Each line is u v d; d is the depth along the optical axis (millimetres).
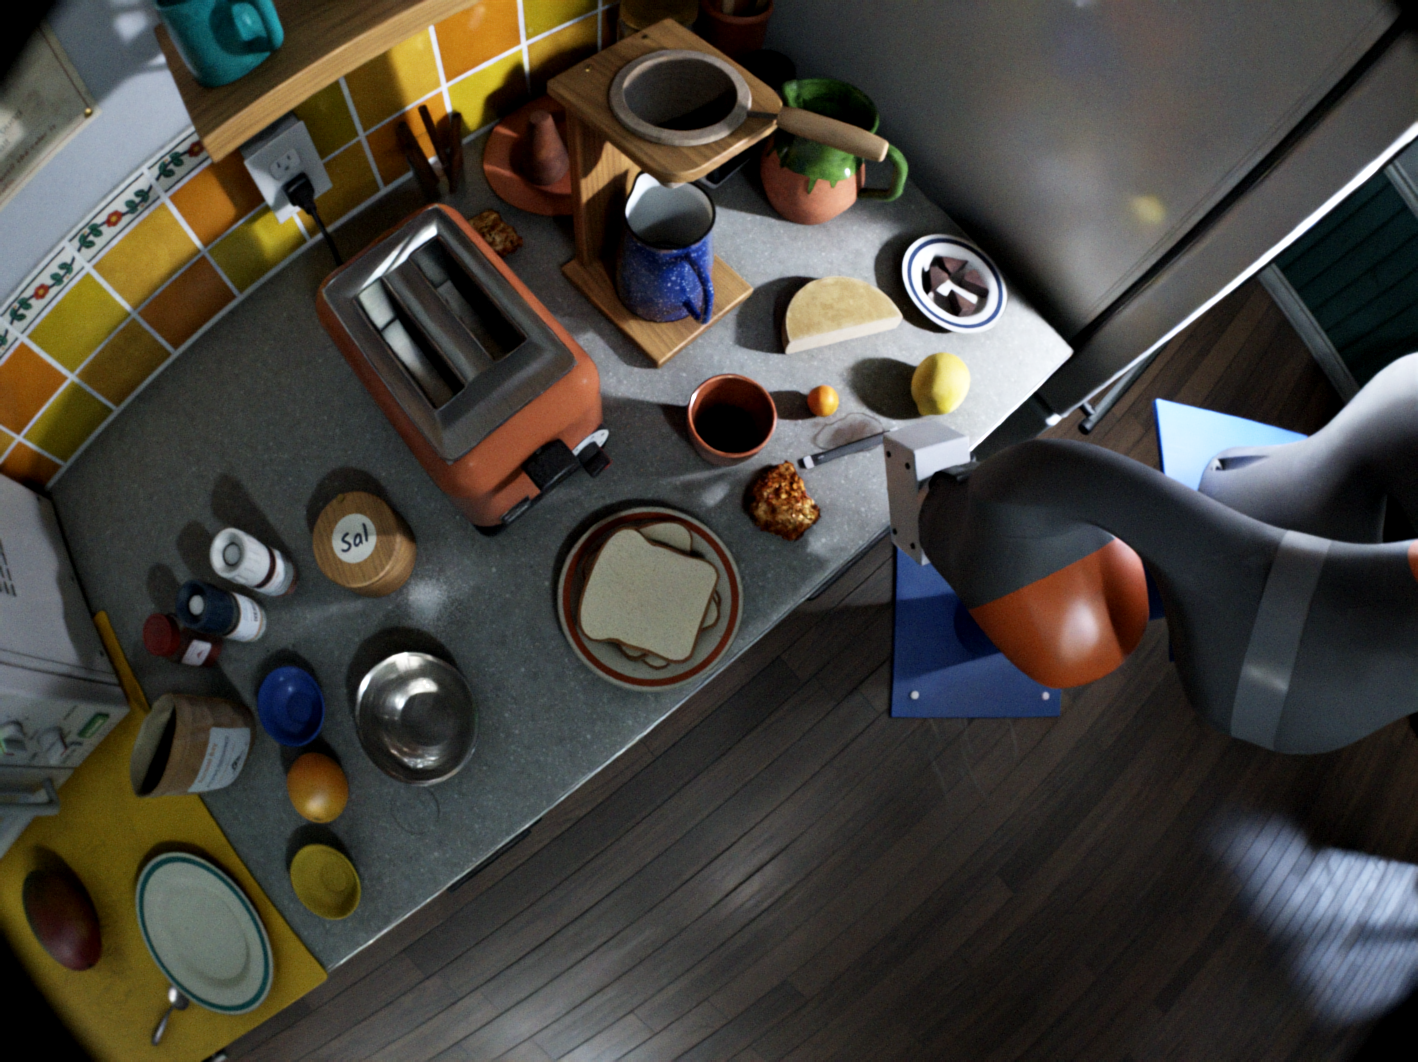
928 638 1705
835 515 794
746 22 814
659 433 794
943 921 1554
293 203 665
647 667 718
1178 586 393
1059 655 471
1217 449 871
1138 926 1586
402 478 751
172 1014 543
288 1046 1267
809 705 1651
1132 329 825
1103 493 436
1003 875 1595
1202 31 482
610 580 705
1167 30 514
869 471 811
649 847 1534
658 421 797
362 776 671
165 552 693
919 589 1731
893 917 1546
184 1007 546
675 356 818
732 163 858
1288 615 337
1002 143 801
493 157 839
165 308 680
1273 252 584
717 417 783
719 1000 1456
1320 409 2085
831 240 880
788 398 821
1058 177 767
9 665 433
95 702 556
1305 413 2066
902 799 1620
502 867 1483
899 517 695
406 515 742
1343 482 602
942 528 577
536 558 748
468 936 1430
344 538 662
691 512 778
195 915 586
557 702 716
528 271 824
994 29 683
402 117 747
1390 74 339
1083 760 1686
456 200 839
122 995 532
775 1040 1440
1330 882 1661
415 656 665
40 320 519
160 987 551
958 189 918
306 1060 1264
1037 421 1101
